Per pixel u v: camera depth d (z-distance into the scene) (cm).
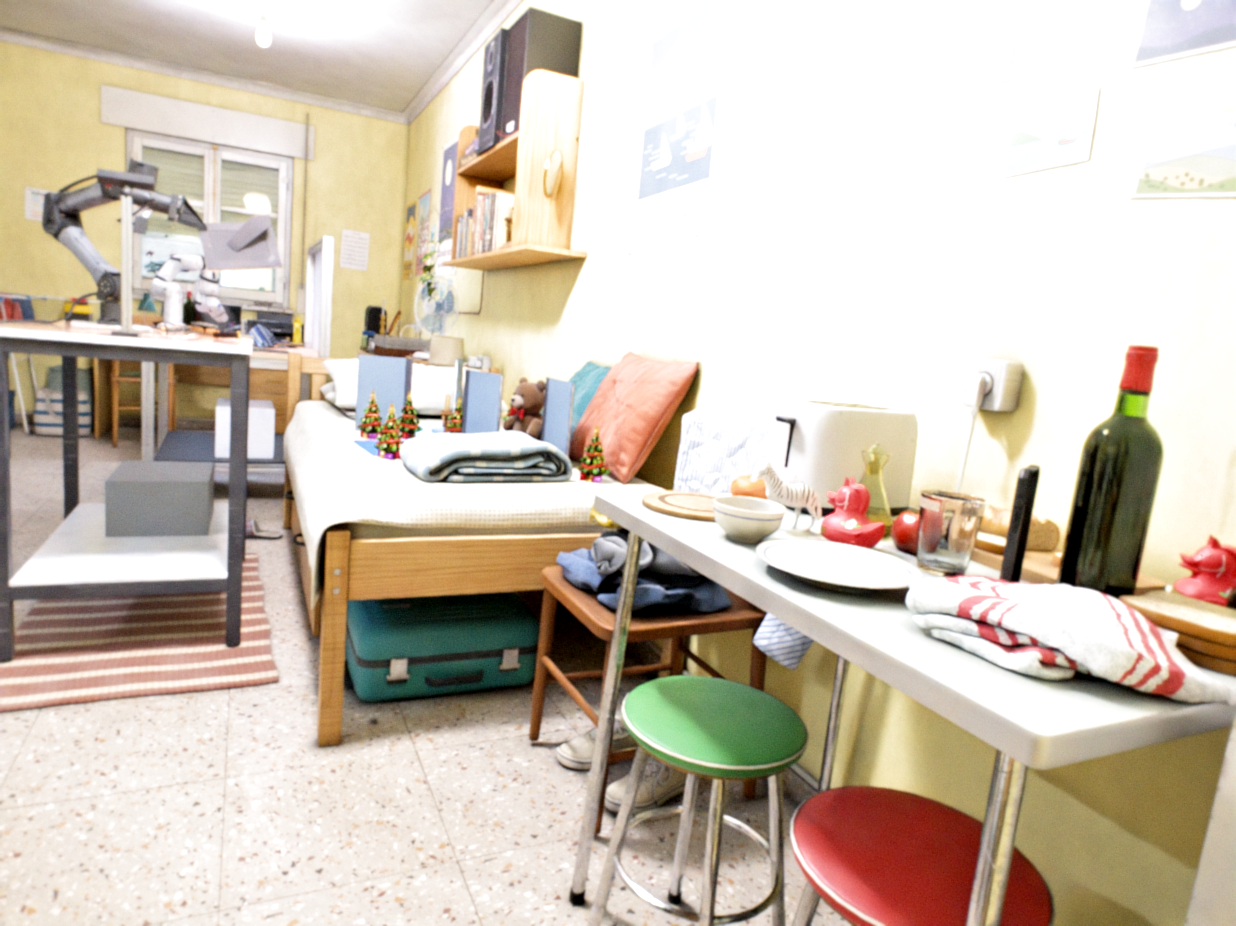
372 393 247.2
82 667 202.6
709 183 212.4
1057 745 56.0
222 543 245.1
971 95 135.8
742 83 199.3
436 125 528.0
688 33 224.1
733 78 203.1
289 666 216.0
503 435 216.0
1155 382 107.4
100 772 160.3
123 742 171.8
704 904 107.3
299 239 598.3
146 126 543.0
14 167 517.4
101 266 229.9
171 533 247.1
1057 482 120.0
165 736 175.7
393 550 176.9
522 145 288.7
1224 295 100.0
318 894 132.7
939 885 82.4
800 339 176.4
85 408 513.2
